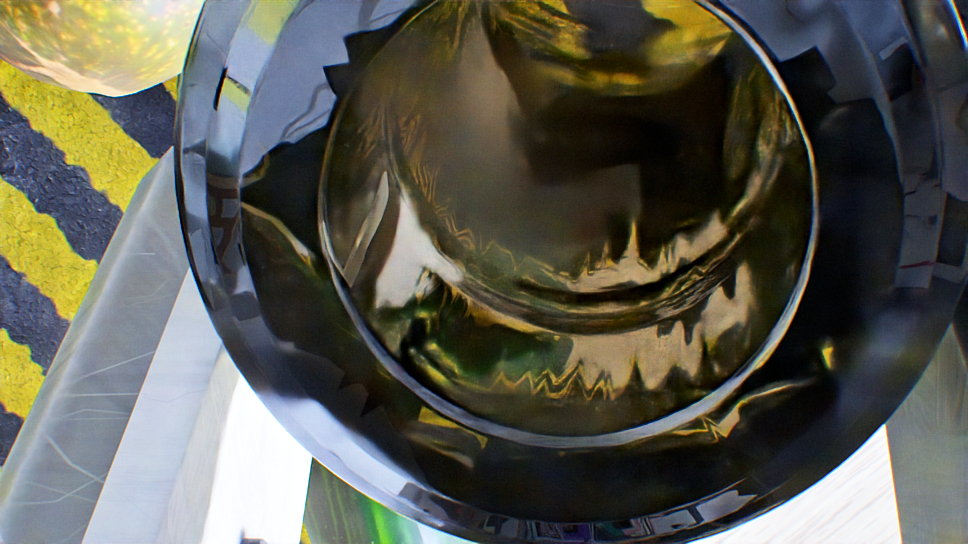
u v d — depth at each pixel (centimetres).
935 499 10.1
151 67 38.4
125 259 10.1
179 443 8.5
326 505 44.3
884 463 46.1
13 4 36.3
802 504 46.8
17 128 46.3
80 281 47.4
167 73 39.5
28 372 48.4
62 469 8.3
